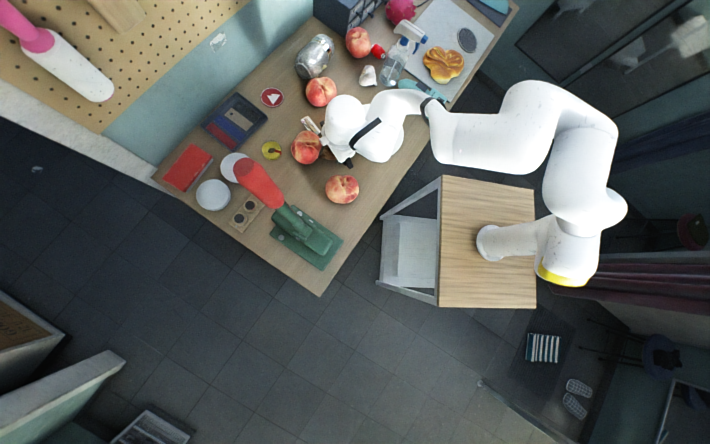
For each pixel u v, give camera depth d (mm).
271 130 774
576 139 366
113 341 1309
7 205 1287
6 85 326
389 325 1638
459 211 867
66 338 1232
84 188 1381
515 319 1834
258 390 1426
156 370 1333
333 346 1549
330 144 590
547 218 617
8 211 1285
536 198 2030
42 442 1017
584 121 363
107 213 1390
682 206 1902
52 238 1313
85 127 447
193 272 1446
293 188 763
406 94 464
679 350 1507
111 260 1362
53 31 310
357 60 872
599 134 354
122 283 1358
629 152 1661
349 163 695
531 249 681
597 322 1896
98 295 1324
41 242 1299
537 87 342
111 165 553
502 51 1791
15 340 1028
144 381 1313
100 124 468
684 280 994
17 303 1170
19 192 1307
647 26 1236
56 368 1234
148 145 624
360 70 868
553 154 394
